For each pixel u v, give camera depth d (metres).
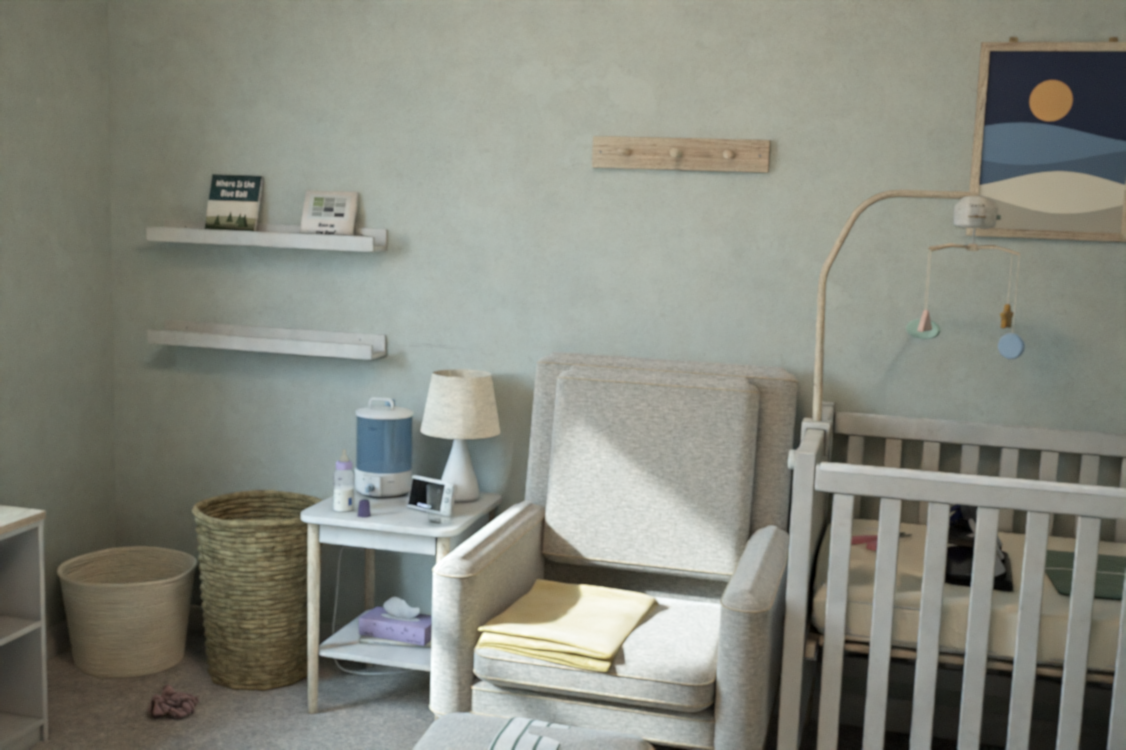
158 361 4.006
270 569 3.567
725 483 3.273
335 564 3.929
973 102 3.258
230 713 3.471
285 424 3.913
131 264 3.988
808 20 3.342
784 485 3.342
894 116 3.314
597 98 3.520
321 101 3.744
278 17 3.746
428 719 3.478
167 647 3.750
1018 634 2.639
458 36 3.605
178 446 4.026
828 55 3.339
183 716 3.417
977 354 3.335
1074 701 2.626
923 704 2.711
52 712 3.436
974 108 3.259
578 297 3.608
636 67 3.480
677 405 3.319
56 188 3.721
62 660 3.811
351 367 3.828
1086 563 2.584
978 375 3.341
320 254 3.808
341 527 3.388
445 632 2.896
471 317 3.703
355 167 3.741
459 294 3.704
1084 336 3.258
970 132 3.269
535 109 3.572
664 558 3.300
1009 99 3.222
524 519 3.320
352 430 3.854
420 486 3.472
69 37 3.730
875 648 2.724
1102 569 2.946
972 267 3.310
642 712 2.810
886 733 3.493
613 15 3.479
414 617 3.578
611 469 3.353
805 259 3.423
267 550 3.551
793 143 3.393
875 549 3.064
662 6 3.440
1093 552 2.578
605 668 2.772
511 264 3.650
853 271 3.393
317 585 3.433
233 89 3.816
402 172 3.704
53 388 3.773
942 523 2.652
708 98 3.438
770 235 3.440
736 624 2.708
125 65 3.904
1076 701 2.625
